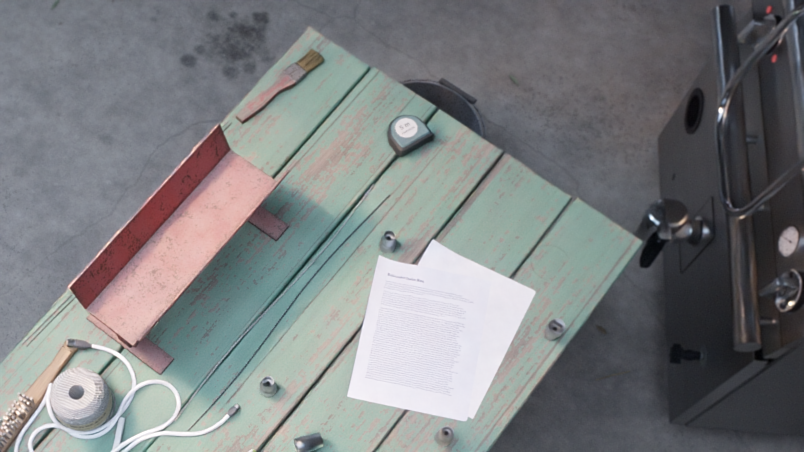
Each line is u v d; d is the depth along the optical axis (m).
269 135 1.923
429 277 1.820
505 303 1.802
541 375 1.762
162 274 1.720
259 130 1.927
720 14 2.066
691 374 2.236
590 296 1.802
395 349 1.784
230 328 1.810
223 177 1.770
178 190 1.734
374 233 1.854
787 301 1.809
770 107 1.954
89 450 1.754
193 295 1.832
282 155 1.909
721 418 2.269
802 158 1.666
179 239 1.738
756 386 2.046
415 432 1.740
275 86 1.940
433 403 1.752
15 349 1.815
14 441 1.764
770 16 1.954
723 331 2.076
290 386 1.774
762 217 1.957
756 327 1.858
